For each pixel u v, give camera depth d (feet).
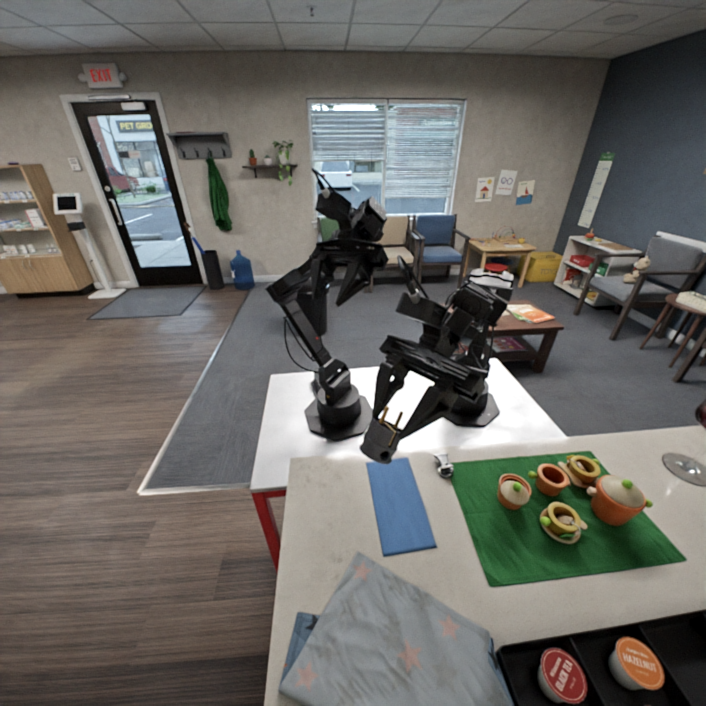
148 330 10.413
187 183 12.016
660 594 1.571
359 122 11.514
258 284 14.053
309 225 13.216
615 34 8.725
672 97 9.062
